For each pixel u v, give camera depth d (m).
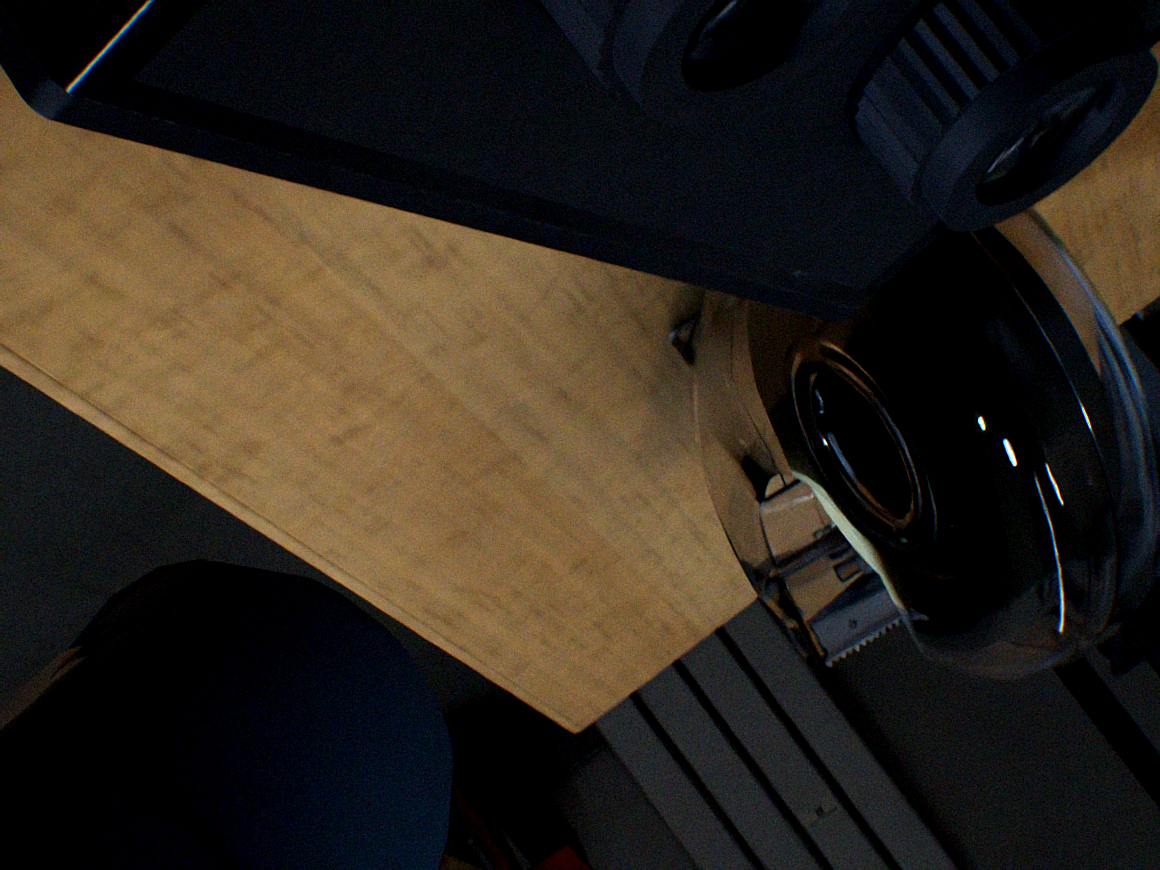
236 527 2.762
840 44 0.255
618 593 0.504
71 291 0.304
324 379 0.360
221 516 2.720
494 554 0.449
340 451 0.381
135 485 2.553
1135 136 0.471
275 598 0.115
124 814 0.106
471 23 0.213
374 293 0.348
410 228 0.340
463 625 0.468
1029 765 3.723
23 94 0.190
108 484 2.519
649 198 0.258
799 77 0.255
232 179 0.305
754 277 0.289
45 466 2.419
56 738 0.109
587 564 0.481
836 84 0.261
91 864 0.105
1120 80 0.262
